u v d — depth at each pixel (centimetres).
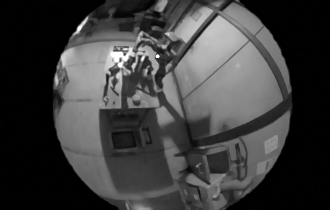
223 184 74.7
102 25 211.7
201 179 102.3
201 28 144.4
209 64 148.2
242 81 99.4
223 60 124.4
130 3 215.2
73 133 88.4
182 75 211.7
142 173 119.6
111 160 107.8
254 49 75.4
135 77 105.7
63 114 84.4
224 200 64.0
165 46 116.4
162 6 211.0
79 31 116.2
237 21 83.6
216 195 63.7
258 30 58.1
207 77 154.0
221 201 62.4
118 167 107.7
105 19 234.9
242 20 74.6
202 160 91.2
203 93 158.5
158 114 177.8
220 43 123.5
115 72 96.0
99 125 122.1
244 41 87.4
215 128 137.0
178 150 163.4
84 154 86.1
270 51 53.3
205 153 124.0
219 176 90.8
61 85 80.0
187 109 194.1
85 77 135.2
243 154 89.8
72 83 114.1
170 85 220.0
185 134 183.8
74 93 112.6
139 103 95.5
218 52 129.9
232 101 113.8
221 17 106.1
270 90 65.5
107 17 239.7
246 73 93.1
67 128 82.5
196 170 112.8
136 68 111.5
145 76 104.7
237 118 106.6
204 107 157.0
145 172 122.4
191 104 184.1
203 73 160.9
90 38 169.0
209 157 113.8
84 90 127.0
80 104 114.8
